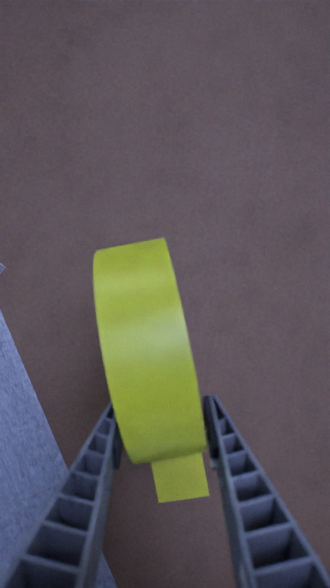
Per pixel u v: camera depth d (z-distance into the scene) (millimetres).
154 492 380
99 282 137
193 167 384
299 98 388
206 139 385
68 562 102
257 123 387
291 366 385
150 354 126
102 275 139
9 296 378
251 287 385
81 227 381
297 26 389
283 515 104
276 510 108
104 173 382
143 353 126
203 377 382
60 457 377
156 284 134
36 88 381
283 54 388
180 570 379
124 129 383
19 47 381
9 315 378
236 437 136
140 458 143
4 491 375
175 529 380
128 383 126
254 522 110
